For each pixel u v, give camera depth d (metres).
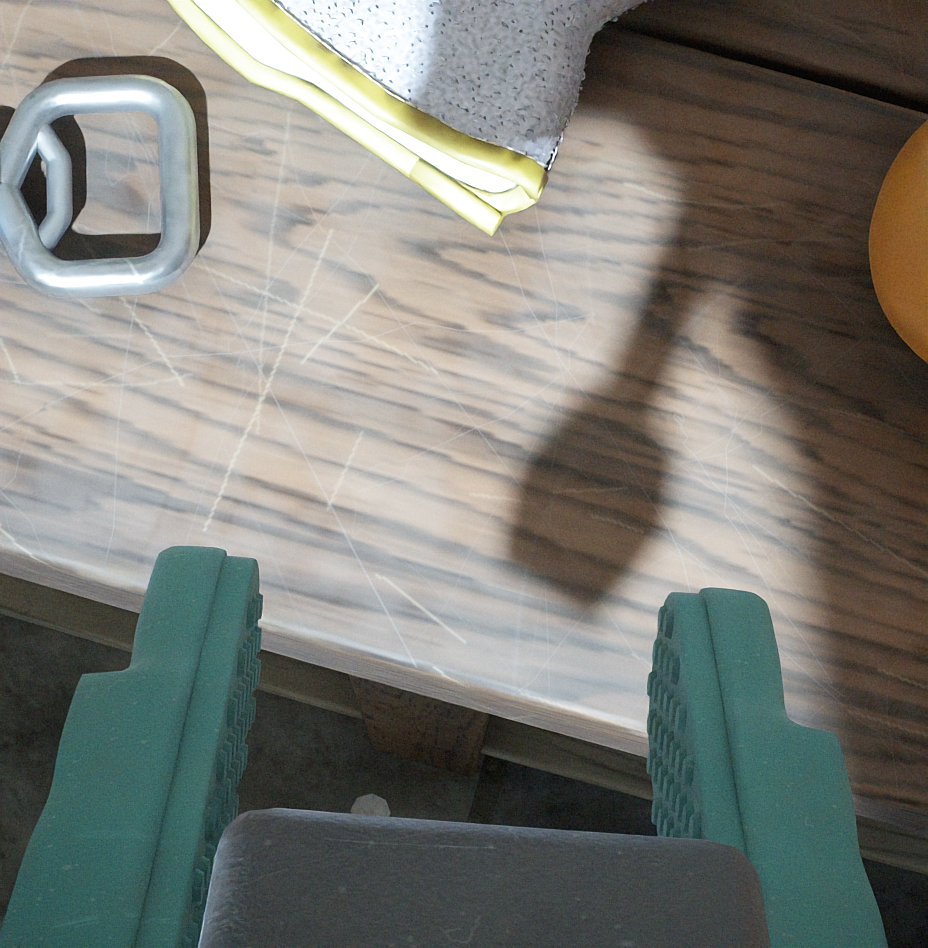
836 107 0.472
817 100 0.472
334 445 0.451
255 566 0.204
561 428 0.452
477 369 0.455
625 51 0.474
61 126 0.468
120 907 0.154
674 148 0.468
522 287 0.460
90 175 0.465
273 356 0.455
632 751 0.473
